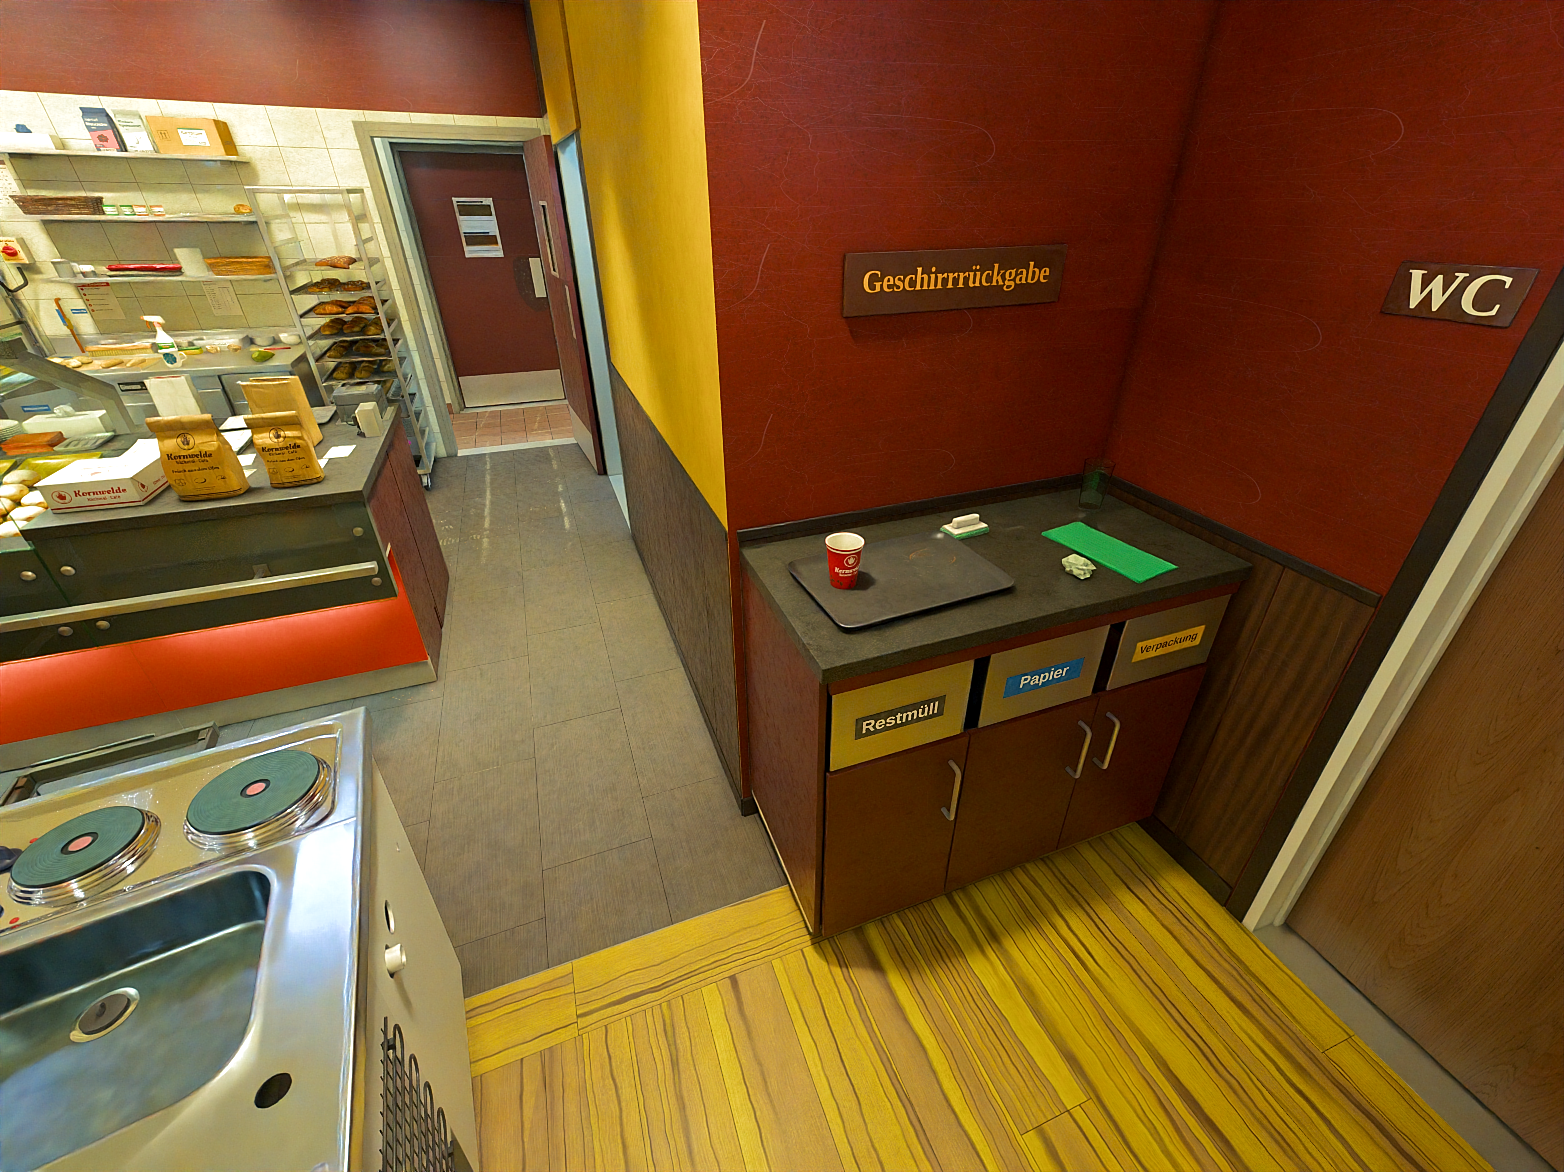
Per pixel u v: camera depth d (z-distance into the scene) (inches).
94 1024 37.09
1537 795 53.20
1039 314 68.46
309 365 171.83
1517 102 44.61
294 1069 31.70
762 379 61.10
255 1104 30.69
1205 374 67.19
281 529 88.62
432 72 165.67
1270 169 58.59
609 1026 66.02
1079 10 56.31
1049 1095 61.09
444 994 59.38
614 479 190.53
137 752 89.43
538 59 158.98
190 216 155.38
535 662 116.53
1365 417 55.19
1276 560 63.67
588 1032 65.59
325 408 119.39
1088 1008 67.42
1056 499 78.88
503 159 221.54
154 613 88.05
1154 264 70.32
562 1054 63.99
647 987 69.15
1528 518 50.65
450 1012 59.97
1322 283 56.37
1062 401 74.76
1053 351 71.19
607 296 121.17
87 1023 37.14
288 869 40.81
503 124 174.73
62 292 161.02
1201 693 74.17
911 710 57.41
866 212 57.56
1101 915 75.89
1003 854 73.79
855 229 57.89
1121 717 69.41
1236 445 65.53
